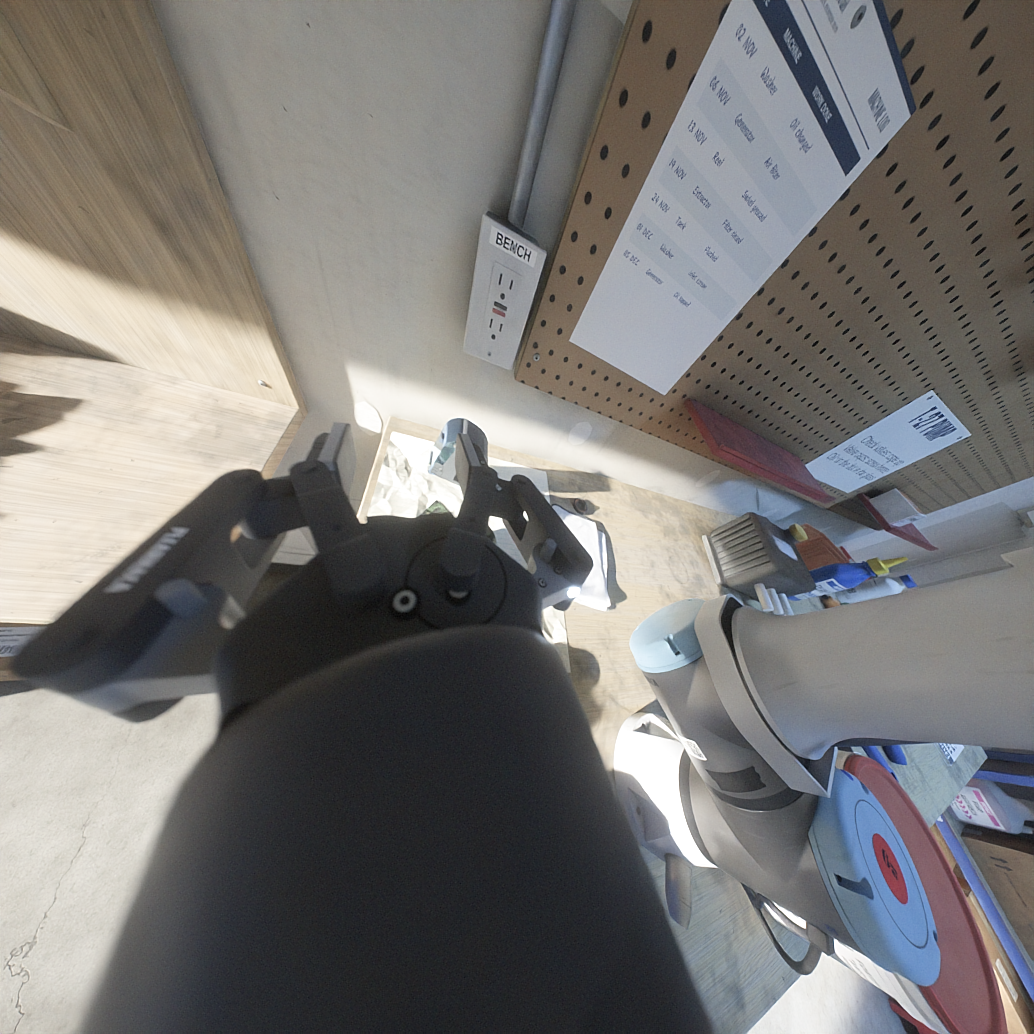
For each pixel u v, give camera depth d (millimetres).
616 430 468
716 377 361
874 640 120
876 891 132
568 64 177
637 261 253
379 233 245
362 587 53
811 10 149
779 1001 915
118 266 235
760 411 414
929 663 104
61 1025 455
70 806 571
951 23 151
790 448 490
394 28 163
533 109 183
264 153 201
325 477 85
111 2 139
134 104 167
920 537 713
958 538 1035
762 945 265
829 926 143
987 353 339
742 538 531
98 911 526
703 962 240
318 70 173
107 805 592
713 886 275
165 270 241
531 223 245
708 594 522
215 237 225
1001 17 149
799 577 471
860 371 358
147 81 161
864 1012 1001
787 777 156
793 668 144
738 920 268
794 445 483
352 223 238
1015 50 158
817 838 150
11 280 236
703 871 279
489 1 157
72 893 523
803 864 152
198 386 332
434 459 343
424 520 85
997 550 1161
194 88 174
